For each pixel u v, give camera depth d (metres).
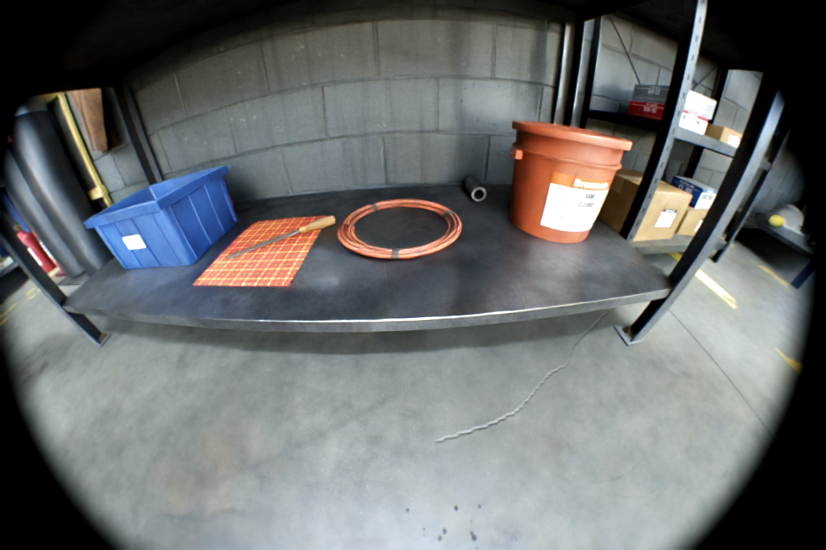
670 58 0.513
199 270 0.492
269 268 0.483
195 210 0.514
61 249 0.703
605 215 0.762
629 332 0.492
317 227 0.606
